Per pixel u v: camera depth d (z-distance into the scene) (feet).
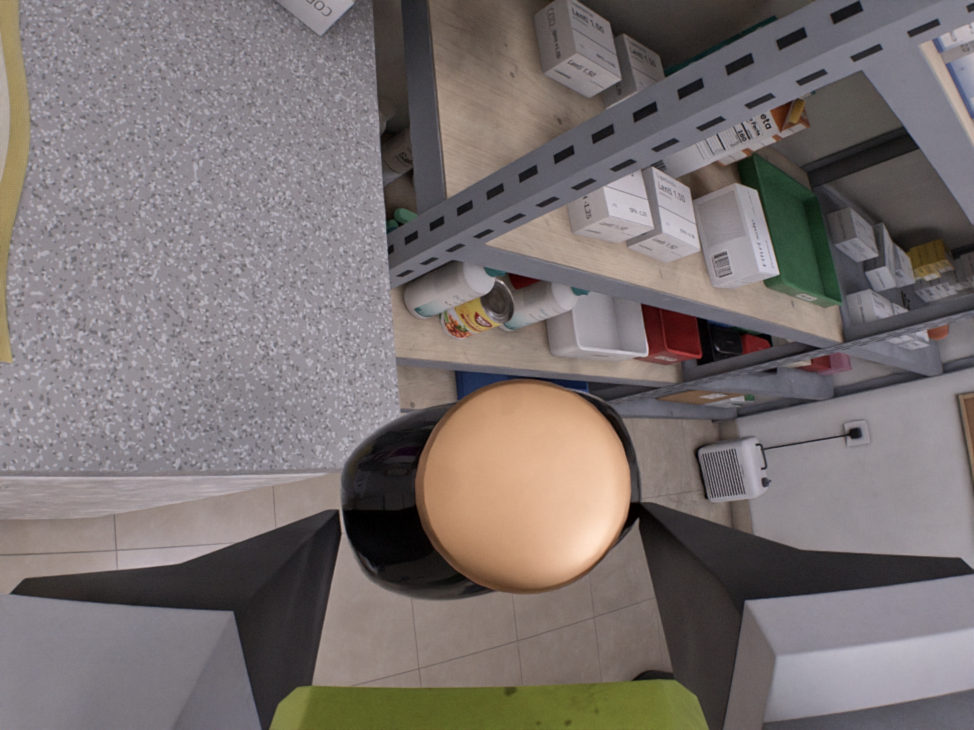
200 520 4.214
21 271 1.207
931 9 1.131
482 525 0.321
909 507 7.326
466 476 0.324
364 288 1.796
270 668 0.307
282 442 1.537
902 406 7.486
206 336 1.463
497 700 0.170
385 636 4.955
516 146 2.400
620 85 2.848
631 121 1.612
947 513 7.010
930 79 1.387
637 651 6.945
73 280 1.279
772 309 3.708
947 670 0.239
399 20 2.936
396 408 1.783
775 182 4.177
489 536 0.320
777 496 8.508
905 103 1.490
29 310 1.206
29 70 1.274
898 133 4.302
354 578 4.896
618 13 3.029
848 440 7.885
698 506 8.366
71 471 1.207
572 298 3.782
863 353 5.011
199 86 1.569
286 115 1.735
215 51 1.618
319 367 1.649
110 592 0.291
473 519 0.321
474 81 2.320
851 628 0.244
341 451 1.640
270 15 1.761
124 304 1.346
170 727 0.204
